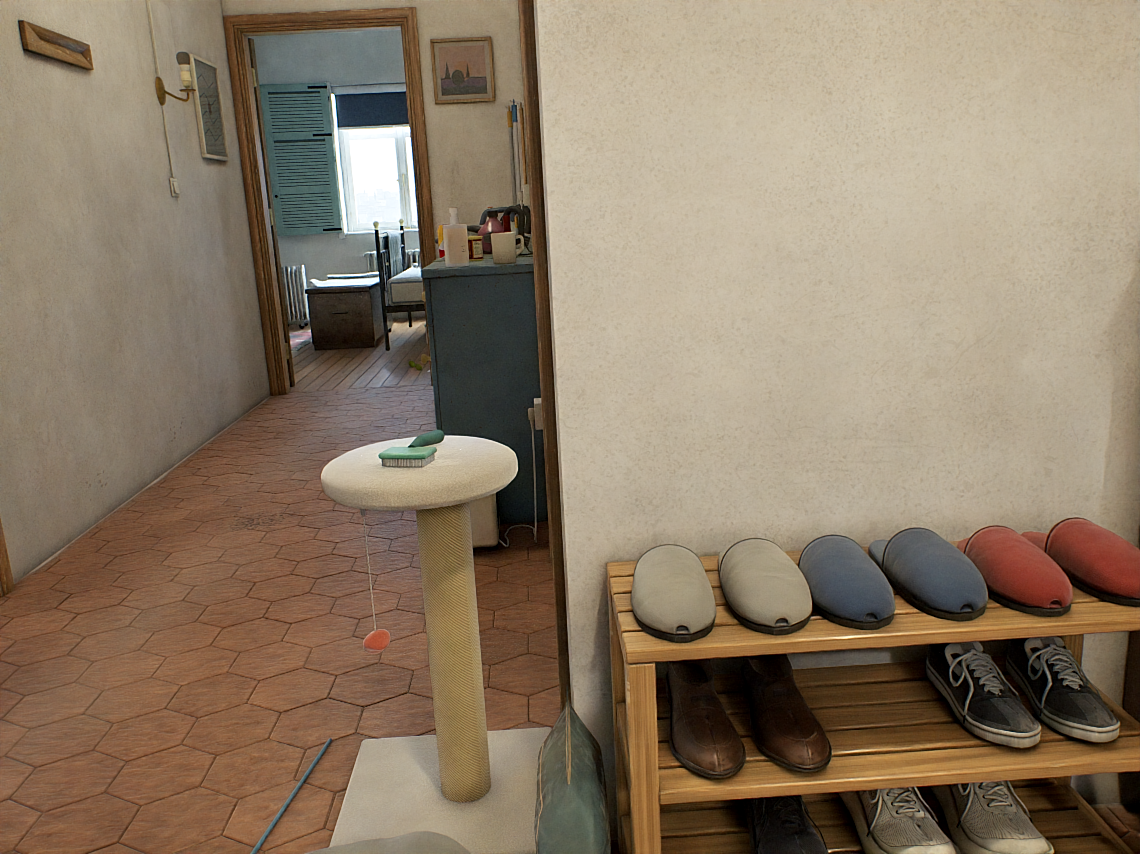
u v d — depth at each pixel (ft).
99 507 11.327
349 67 29.599
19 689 7.257
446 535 5.079
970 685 4.346
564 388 4.596
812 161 4.393
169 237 14.022
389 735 6.353
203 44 16.036
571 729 4.453
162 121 14.013
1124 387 4.714
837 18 4.250
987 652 5.029
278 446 14.597
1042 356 4.659
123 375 12.193
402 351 23.950
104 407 11.609
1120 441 4.780
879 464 4.755
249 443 14.926
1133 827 5.086
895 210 4.461
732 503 4.772
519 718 6.485
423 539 5.121
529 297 9.908
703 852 4.573
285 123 29.525
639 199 4.400
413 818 5.343
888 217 4.468
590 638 4.914
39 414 10.092
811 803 4.898
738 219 4.441
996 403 4.706
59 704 6.996
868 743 4.247
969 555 4.306
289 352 19.407
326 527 10.691
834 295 4.544
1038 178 4.454
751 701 4.533
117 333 12.090
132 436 12.356
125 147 12.660
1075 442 4.772
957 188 4.449
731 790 3.981
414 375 20.332
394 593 8.722
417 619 8.141
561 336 4.536
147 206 13.278
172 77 14.519
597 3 4.193
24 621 8.519
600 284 4.485
